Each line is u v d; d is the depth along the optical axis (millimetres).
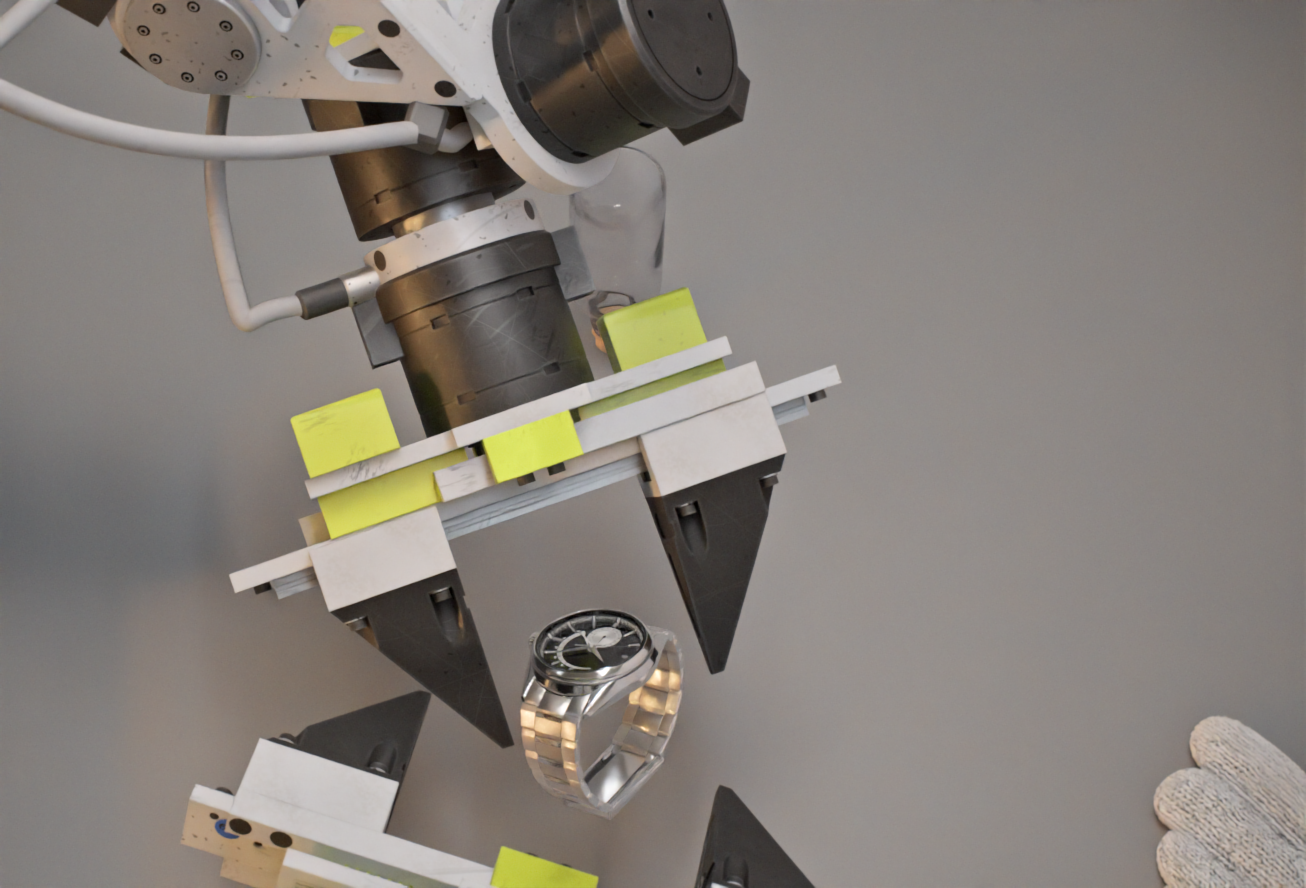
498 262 731
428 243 733
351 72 696
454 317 733
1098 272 1050
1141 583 944
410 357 747
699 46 703
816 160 1100
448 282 730
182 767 905
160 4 681
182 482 992
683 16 700
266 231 1083
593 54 686
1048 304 1039
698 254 1065
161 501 986
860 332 1033
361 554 736
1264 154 1094
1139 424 995
